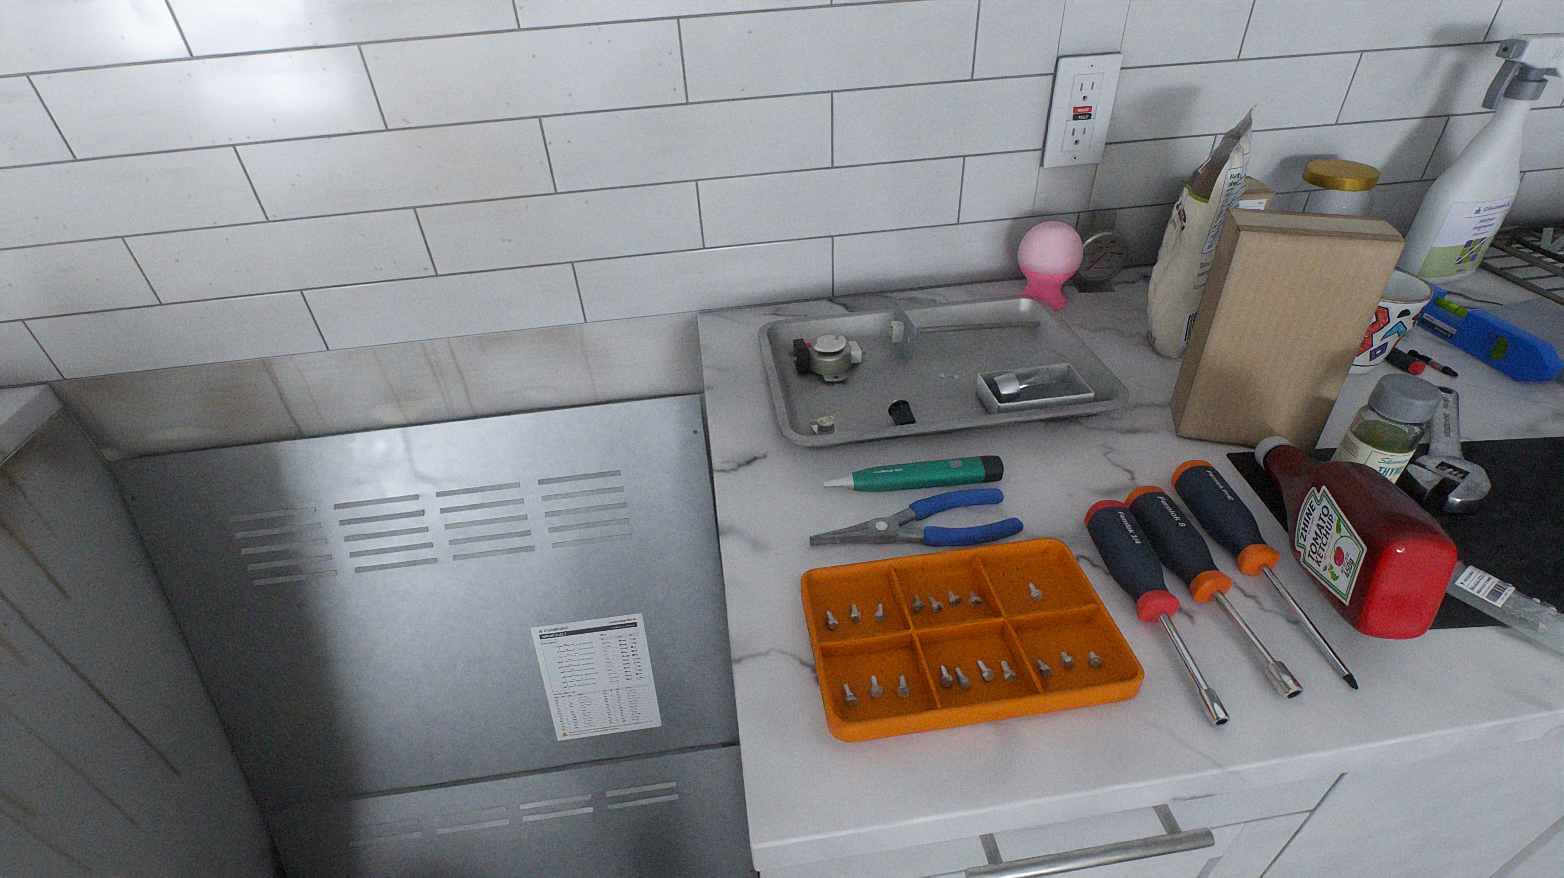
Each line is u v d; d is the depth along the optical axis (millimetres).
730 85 768
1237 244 573
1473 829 698
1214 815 572
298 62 705
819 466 670
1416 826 671
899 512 603
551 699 1117
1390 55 836
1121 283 926
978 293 923
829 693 460
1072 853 499
